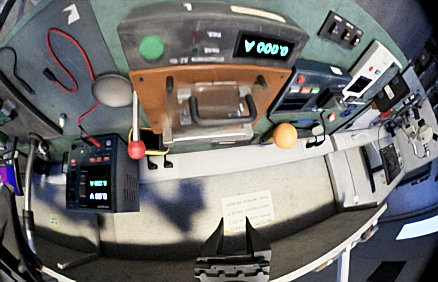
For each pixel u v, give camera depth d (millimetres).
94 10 100
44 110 201
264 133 507
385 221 1560
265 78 179
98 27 120
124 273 299
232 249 486
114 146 338
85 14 97
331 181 596
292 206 559
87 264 294
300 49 139
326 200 571
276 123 447
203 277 126
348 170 636
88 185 293
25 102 147
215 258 139
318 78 216
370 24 114
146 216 512
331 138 668
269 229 520
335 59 210
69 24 97
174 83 169
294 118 431
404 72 190
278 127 421
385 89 247
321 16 135
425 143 272
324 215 542
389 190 590
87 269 259
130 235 475
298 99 272
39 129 223
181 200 548
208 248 155
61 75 155
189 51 135
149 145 348
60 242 392
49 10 63
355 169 641
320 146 612
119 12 115
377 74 193
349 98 288
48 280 870
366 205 373
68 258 284
